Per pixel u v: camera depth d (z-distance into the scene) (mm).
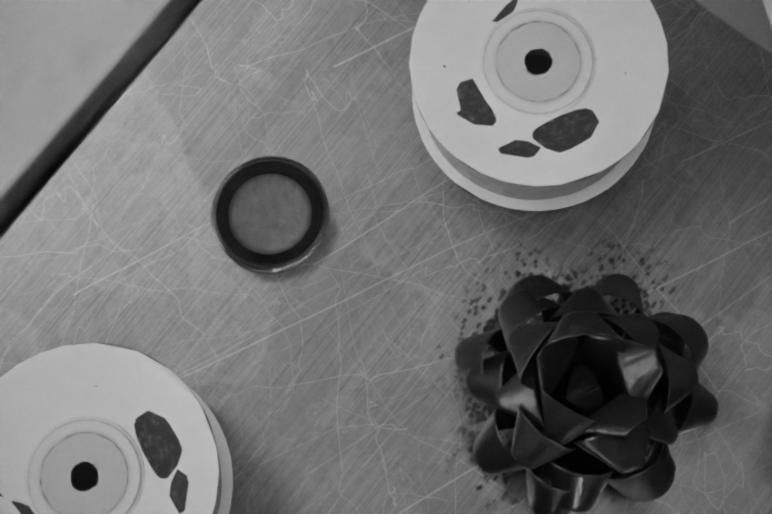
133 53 759
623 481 664
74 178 739
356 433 705
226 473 701
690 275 713
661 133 729
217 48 750
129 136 742
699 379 703
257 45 749
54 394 673
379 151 734
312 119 740
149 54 776
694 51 738
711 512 689
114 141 742
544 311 695
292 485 701
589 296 675
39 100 749
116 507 659
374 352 713
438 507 696
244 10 754
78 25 756
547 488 666
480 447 683
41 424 670
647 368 646
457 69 697
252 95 744
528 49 696
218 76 747
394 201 728
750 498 690
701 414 679
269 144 738
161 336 720
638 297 691
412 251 723
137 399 670
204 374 715
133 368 673
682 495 691
